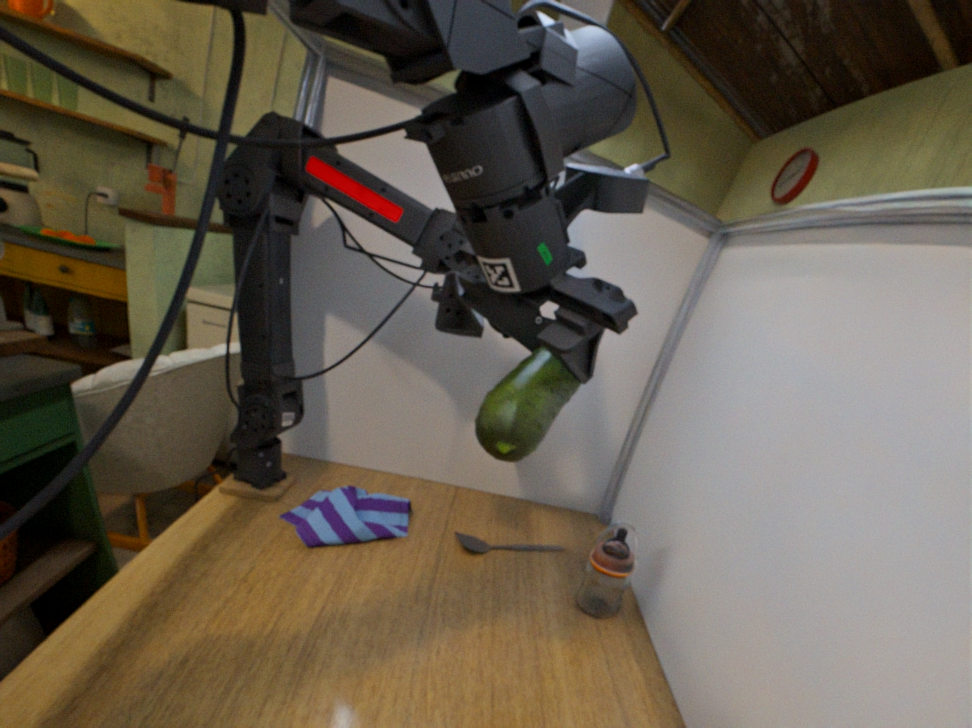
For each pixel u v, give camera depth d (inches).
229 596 12.32
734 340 21.40
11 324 14.70
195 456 41.68
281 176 10.68
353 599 15.94
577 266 9.53
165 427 34.31
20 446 14.99
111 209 36.95
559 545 27.59
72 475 3.45
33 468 18.32
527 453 10.72
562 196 8.55
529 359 11.14
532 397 10.40
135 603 9.60
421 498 24.47
